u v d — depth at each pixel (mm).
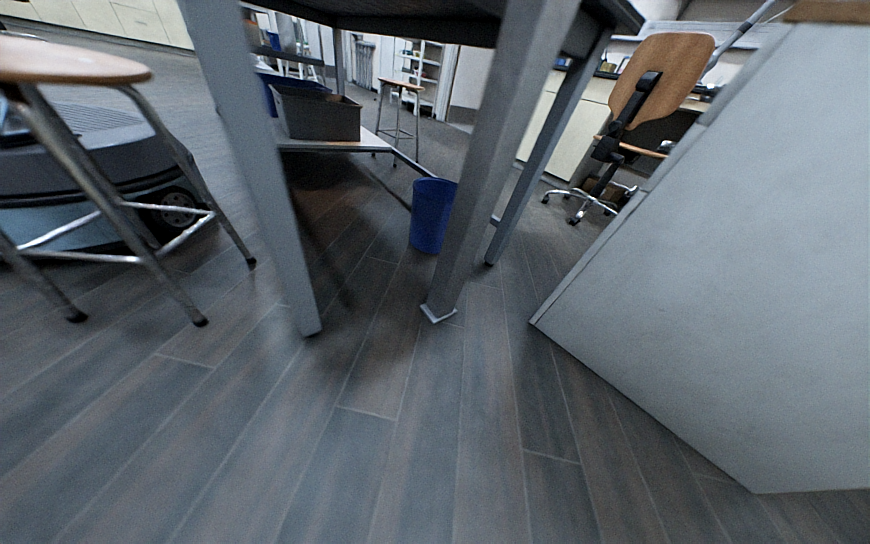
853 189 330
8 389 441
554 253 1246
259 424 473
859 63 298
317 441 470
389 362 622
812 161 344
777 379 452
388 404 545
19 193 526
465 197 491
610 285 597
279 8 1371
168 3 3648
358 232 1045
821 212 354
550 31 313
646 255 523
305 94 1269
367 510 412
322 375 565
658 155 1324
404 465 468
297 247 431
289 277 462
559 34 325
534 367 695
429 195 1048
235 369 539
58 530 338
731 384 502
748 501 537
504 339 752
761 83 350
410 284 859
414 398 566
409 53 3696
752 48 1517
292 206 1102
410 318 743
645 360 605
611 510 477
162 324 584
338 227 1045
